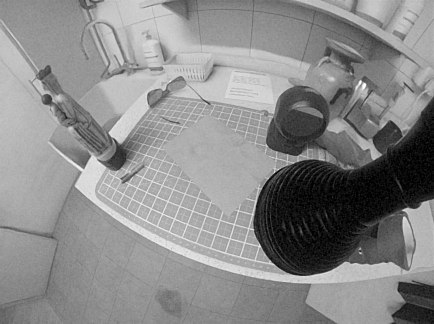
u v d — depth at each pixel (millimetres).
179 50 510
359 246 122
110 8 318
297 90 186
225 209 237
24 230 509
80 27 350
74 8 247
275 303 653
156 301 687
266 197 141
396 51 120
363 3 97
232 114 355
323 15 221
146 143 320
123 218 232
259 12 301
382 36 108
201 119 350
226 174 271
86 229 959
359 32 196
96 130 213
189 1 311
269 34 359
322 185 97
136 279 775
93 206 1087
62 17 226
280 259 108
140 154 305
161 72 556
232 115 353
